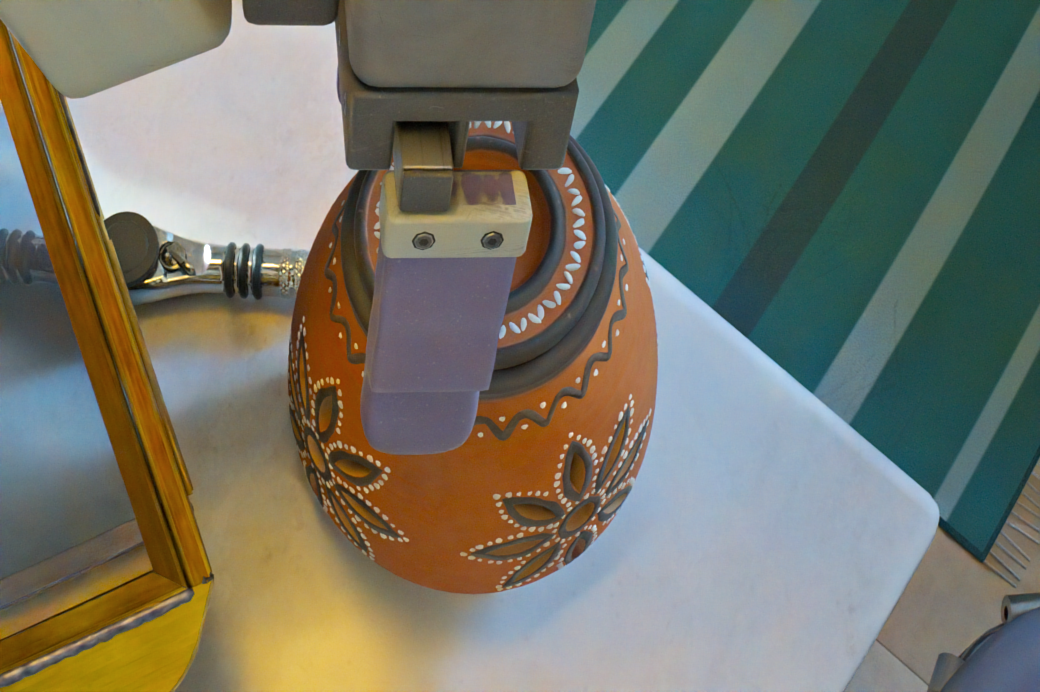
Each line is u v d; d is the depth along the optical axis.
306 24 0.352
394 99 0.321
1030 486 1.415
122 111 0.577
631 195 1.619
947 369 1.484
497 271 0.339
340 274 0.415
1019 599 1.236
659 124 1.657
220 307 0.534
